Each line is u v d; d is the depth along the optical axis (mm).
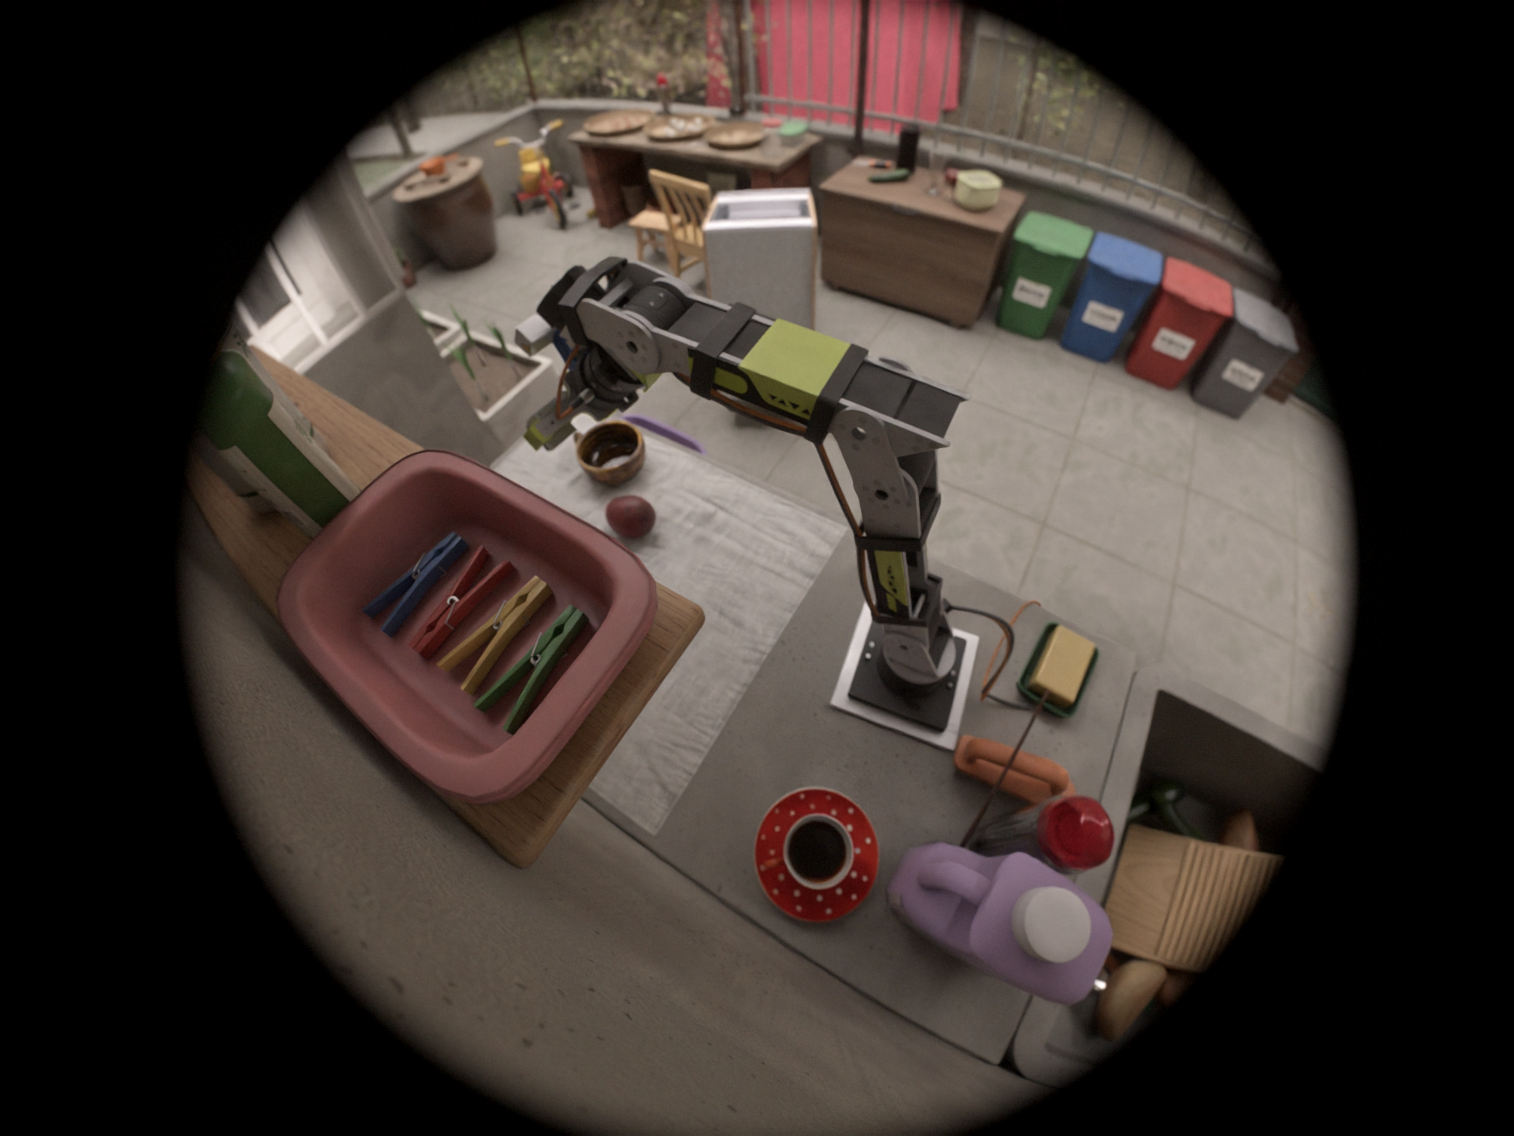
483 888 193
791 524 904
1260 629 1581
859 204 2224
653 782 692
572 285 433
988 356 2342
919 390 389
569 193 3449
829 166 2636
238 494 344
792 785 684
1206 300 1825
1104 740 689
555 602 314
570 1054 121
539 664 280
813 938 589
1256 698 1462
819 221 2925
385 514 314
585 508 943
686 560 875
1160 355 2099
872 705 721
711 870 634
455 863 197
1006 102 4564
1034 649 741
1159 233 2031
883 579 529
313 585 284
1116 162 3742
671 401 2264
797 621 808
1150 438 2048
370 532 309
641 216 2744
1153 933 724
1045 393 2202
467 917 160
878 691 721
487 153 3101
